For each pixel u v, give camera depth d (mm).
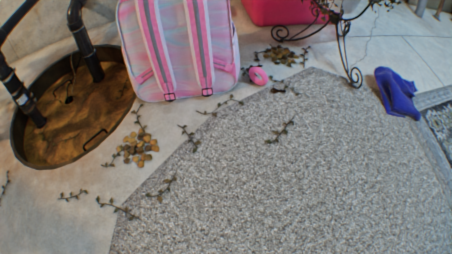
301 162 704
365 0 1355
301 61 955
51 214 619
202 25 616
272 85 876
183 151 737
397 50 1026
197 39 649
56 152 864
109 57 1144
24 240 557
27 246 547
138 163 716
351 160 697
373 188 638
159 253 570
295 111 810
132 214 631
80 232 593
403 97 766
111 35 1140
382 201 611
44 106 1019
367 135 745
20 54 1128
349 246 551
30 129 940
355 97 841
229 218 622
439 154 677
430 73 934
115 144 762
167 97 811
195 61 716
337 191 645
